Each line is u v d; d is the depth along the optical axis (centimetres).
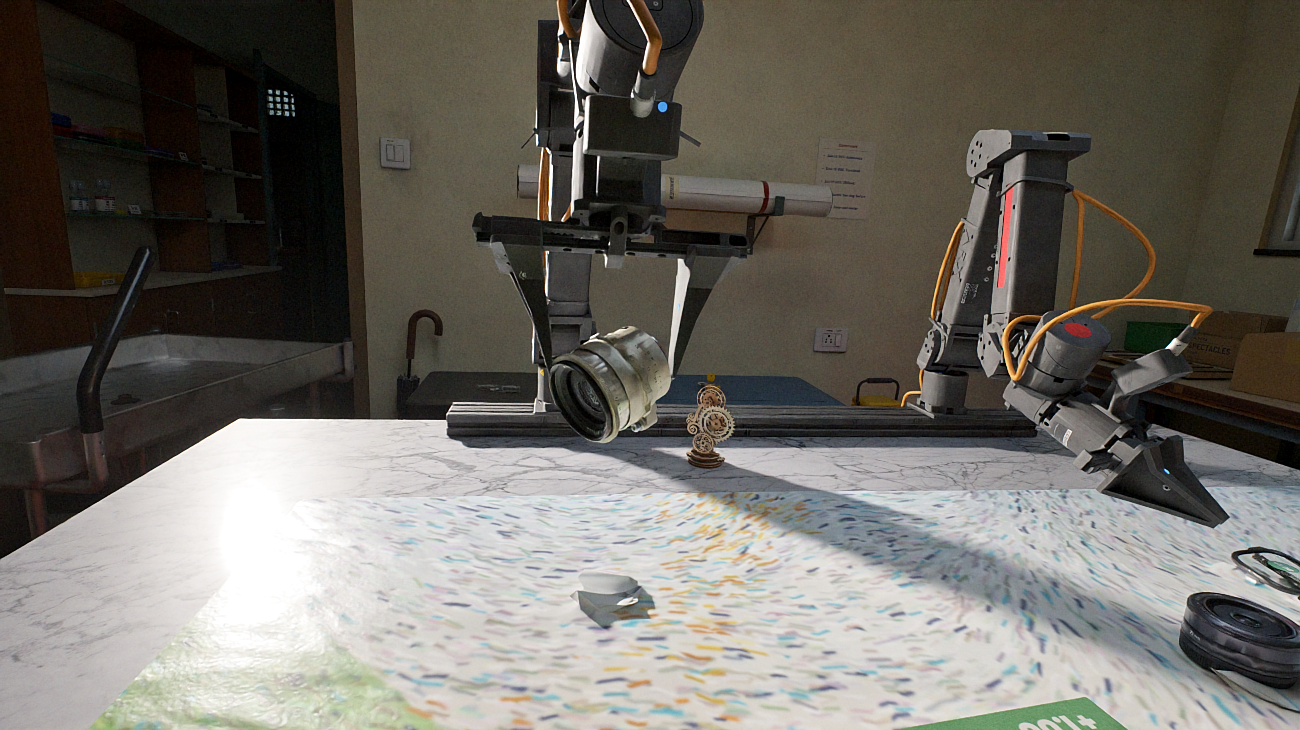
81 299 215.2
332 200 520.3
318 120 497.3
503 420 79.3
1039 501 67.6
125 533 51.0
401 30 176.0
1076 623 45.2
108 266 263.4
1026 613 46.2
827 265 212.1
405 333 194.1
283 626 40.3
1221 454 88.4
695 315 36.7
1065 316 58.6
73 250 243.7
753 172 201.1
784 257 209.0
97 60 254.9
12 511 183.5
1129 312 236.1
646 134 28.9
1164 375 54.1
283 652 37.8
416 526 54.6
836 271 213.1
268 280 354.5
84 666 35.9
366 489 61.8
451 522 55.7
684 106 193.1
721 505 62.3
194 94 286.3
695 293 36.7
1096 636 43.8
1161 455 57.7
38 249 209.9
